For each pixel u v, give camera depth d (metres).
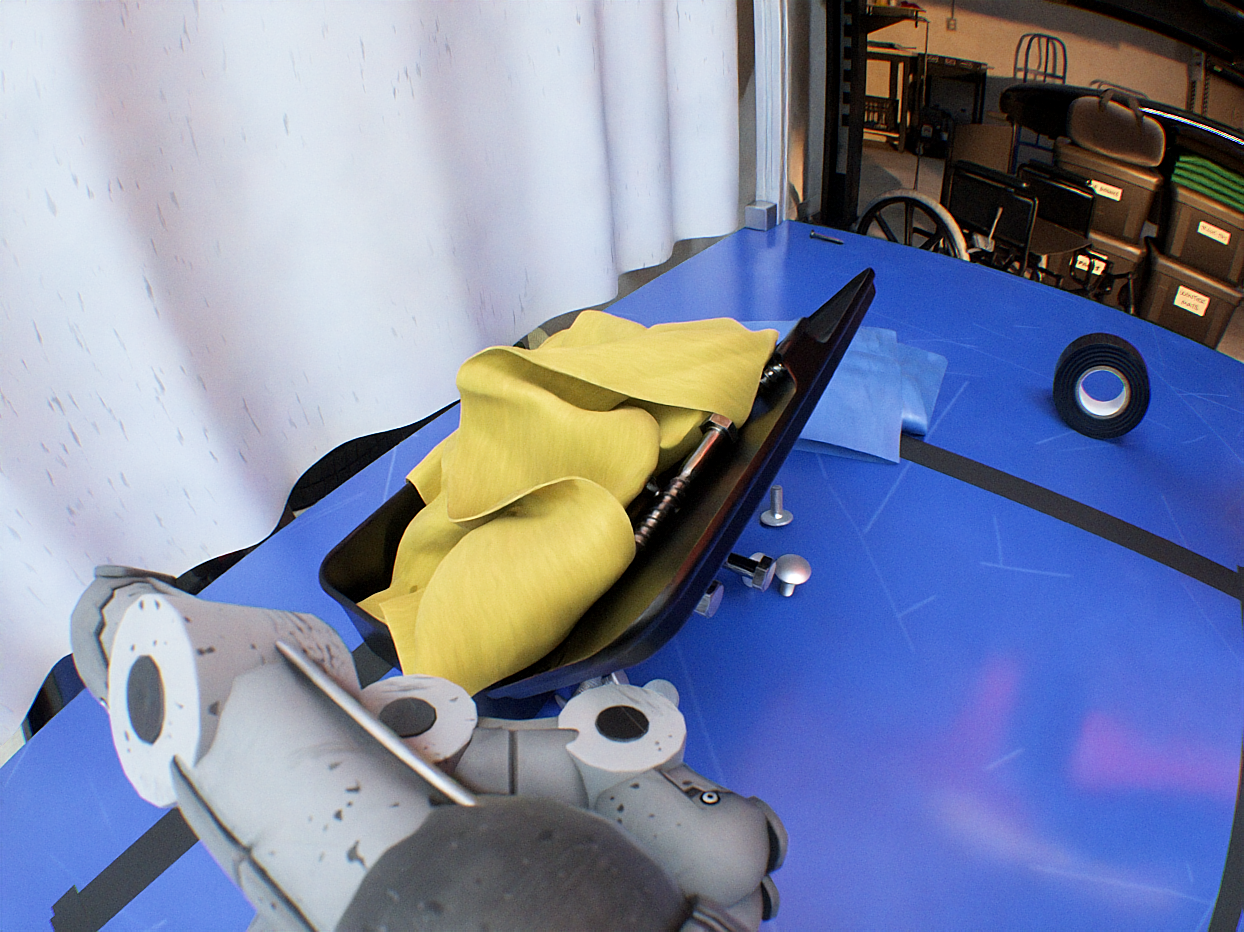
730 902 0.084
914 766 0.191
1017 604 0.238
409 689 0.112
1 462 0.184
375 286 0.330
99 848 0.169
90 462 0.235
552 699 0.231
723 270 0.543
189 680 0.058
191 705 0.057
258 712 0.060
